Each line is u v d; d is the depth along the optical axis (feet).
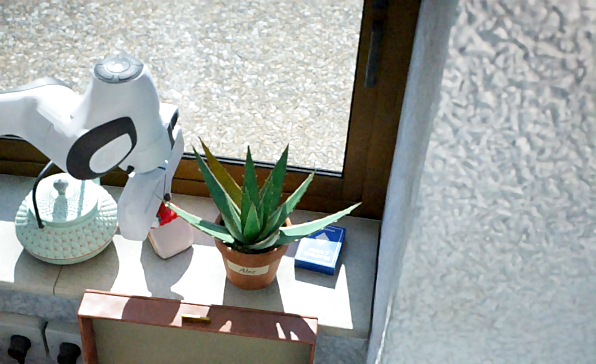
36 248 4.819
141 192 4.506
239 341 4.830
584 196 2.943
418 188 3.075
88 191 4.871
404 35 4.261
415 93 3.818
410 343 3.693
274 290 4.921
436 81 2.869
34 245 4.816
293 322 4.613
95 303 4.646
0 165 5.357
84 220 4.806
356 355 5.079
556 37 2.495
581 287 3.284
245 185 4.695
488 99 2.712
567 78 2.598
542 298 3.365
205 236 5.143
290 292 4.916
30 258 5.012
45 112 4.092
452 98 2.735
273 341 4.797
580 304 3.354
